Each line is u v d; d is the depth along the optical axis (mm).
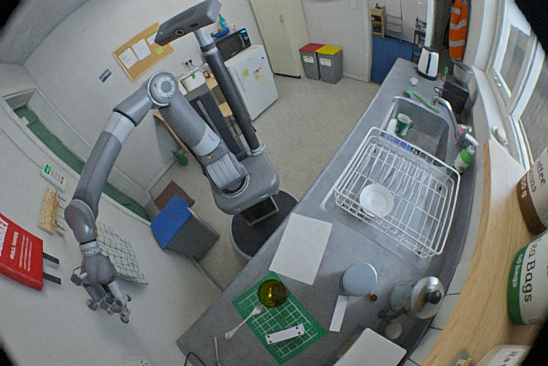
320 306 488
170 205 1364
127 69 1366
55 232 381
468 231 358
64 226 454
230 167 689
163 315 617
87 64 988
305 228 629
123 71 1351
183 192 2094
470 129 451
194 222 1341
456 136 541
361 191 594
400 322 380
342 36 1944
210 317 544
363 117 807
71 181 703
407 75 910
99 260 311
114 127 341
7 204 174
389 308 393
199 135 567
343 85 2376
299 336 452
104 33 934
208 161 678
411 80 822
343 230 589
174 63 1746
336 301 447
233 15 1843
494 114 339
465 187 472
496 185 108
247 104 2149
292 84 2660
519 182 84
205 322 537
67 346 144
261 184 788
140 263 832
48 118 815
